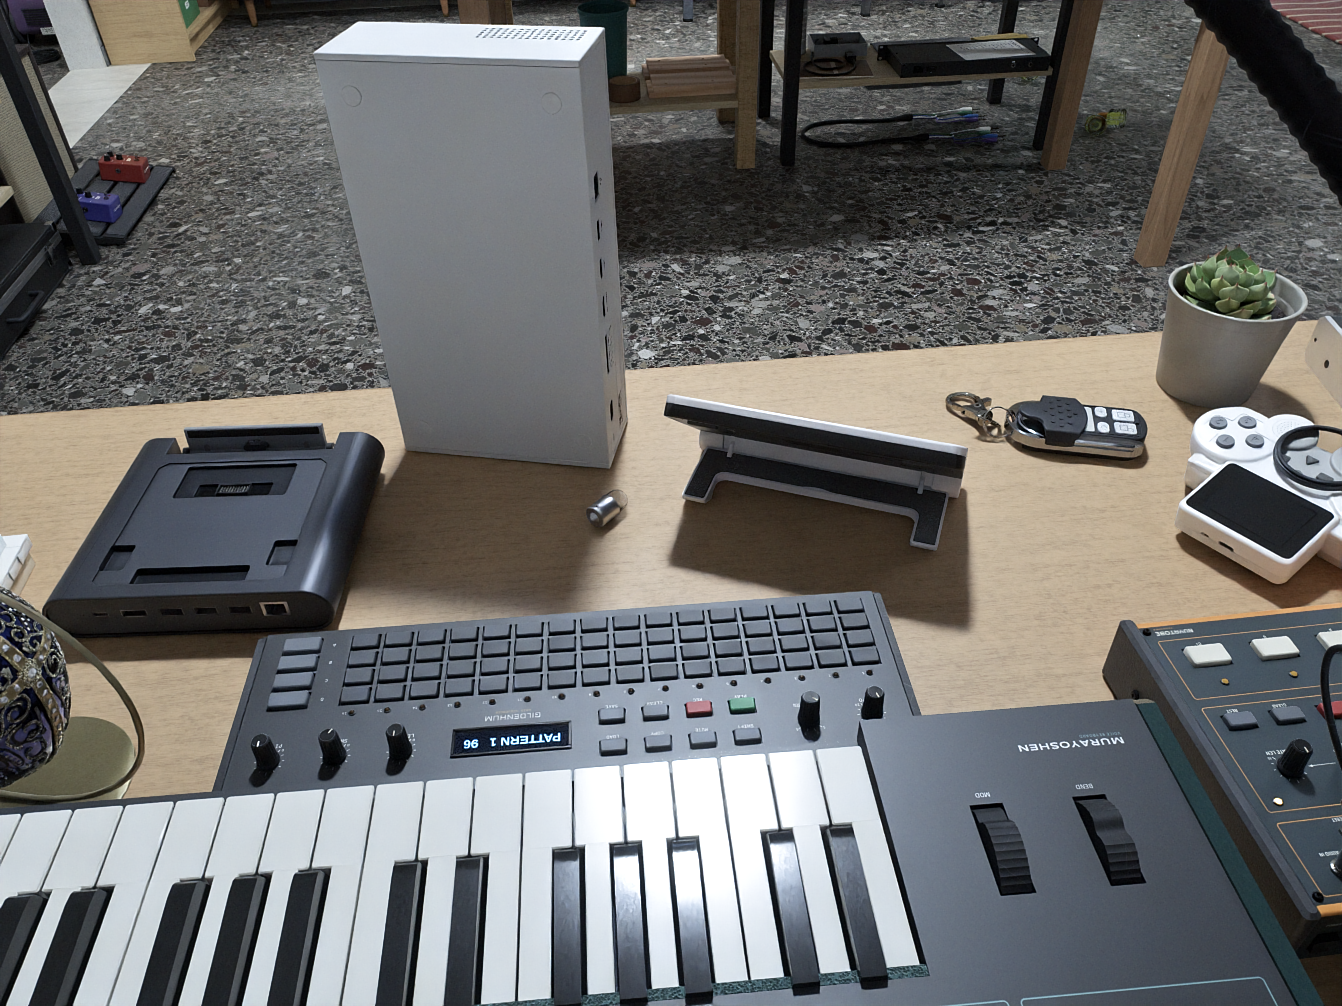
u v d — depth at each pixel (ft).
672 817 1.292
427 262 2.089
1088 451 2.332
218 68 12.914
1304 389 2.542
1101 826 1.238
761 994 1.112
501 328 2.159
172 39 12.994
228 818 1.306
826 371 2.657
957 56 9.608
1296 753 1.504
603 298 2.141
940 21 13.754
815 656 1.787
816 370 2.662
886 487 2.226
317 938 1.190
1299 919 1.368
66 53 12.859
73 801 1.697
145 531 2.061
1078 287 8.026
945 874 1.214
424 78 1.847
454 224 2.023
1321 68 0.463
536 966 1.152
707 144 10.534
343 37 1.921
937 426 2.459
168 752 1.775
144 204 9.510
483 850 1.263
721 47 10.543
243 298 8.215
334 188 9.886
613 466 2.369
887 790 1.303
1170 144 7.725
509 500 2.282
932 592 2.030
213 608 1.966
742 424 1.992
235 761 1.645
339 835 1.283
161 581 1.965
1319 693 1.649
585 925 1.258
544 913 1.199
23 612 1.377
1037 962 1.132
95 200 9.045
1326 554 2.040
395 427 2.510
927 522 2.138
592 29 1.922
